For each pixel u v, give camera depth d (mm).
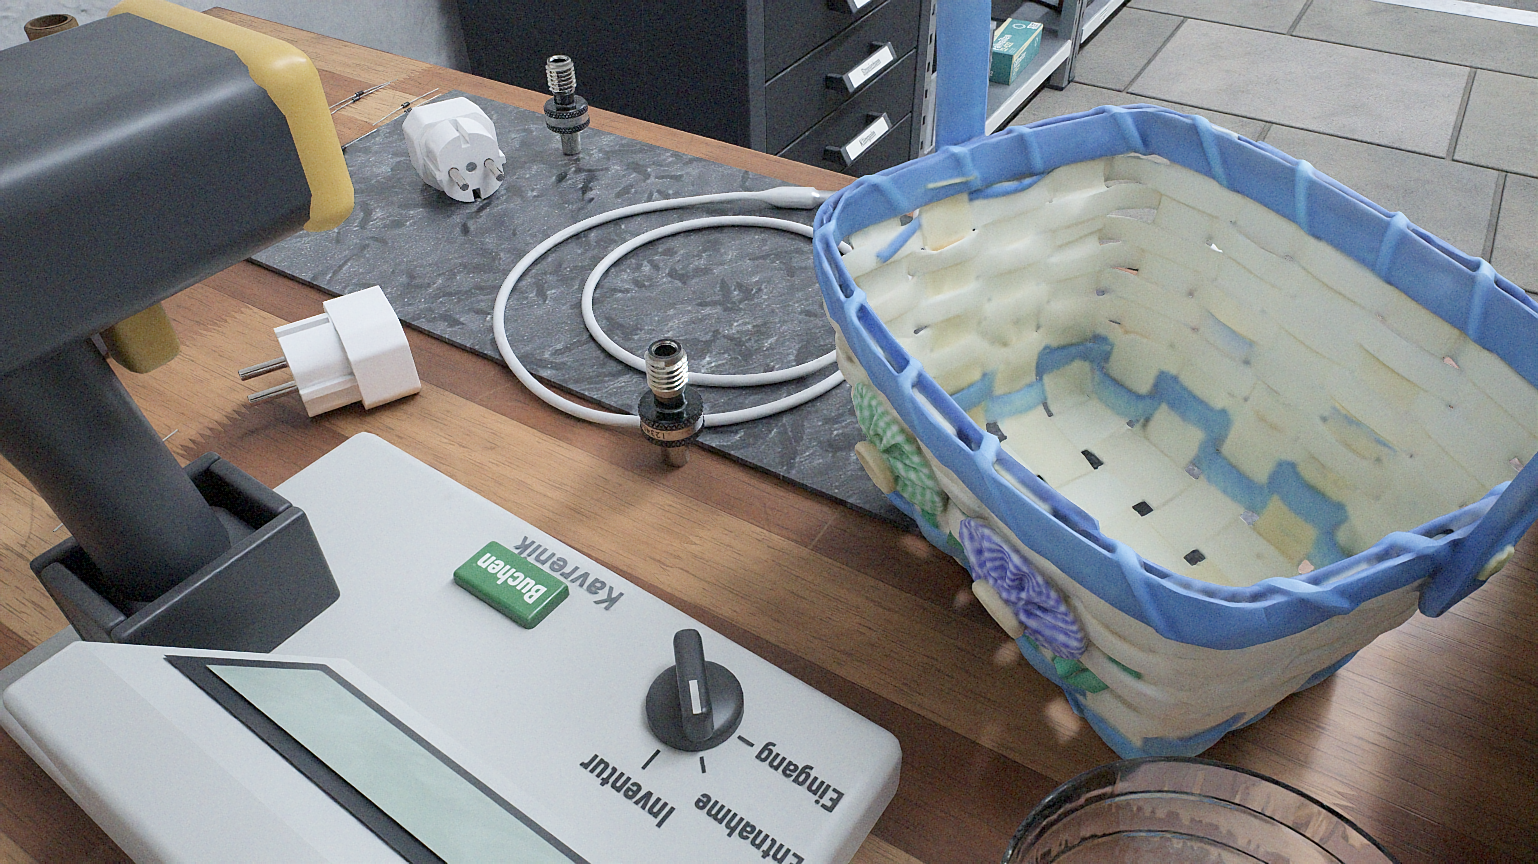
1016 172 348
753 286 496
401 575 328
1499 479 284
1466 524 226
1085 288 386
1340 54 2820
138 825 201
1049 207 362
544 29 1458
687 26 1329
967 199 348
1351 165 2351
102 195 210
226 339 476
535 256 512
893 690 329
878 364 272
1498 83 2666
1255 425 354
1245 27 2986
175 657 247
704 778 274
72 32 243
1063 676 290
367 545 338
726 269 507
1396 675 331
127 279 221
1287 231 330
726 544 377
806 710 289
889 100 1721
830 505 391
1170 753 286
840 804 269
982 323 376
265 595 297
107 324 225
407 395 441
